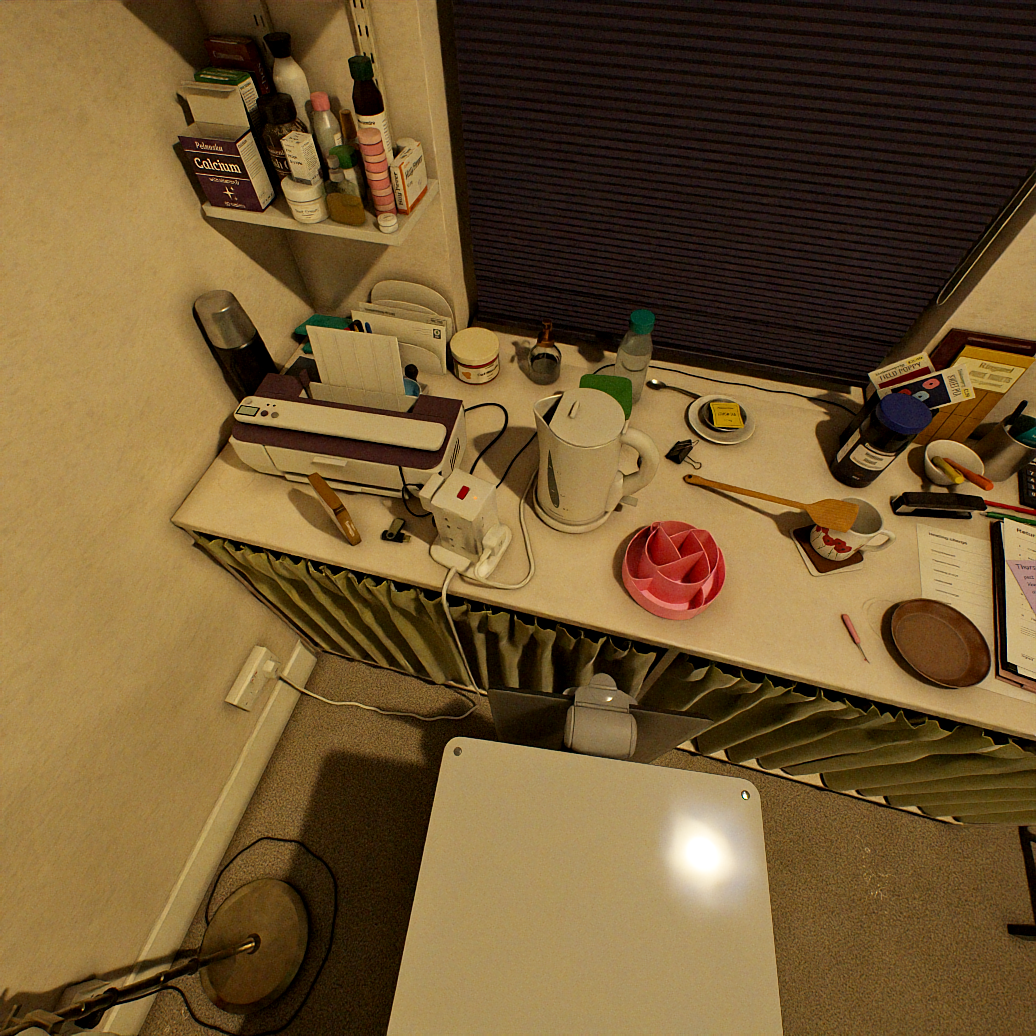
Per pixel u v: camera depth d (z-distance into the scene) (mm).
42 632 795
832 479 1035
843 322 1010
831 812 1443
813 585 910
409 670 1510
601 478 845
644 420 1118
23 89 627
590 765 715
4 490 702
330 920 1312
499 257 1082
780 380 1185
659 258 994
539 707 860
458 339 1143
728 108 781
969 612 884
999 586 893
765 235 913
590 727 724
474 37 789
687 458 1062
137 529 921
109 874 1033
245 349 968
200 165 824
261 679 1350
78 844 945
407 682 1631
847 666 834
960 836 1414
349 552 943
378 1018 1215
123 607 928
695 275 1006
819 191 838
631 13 723
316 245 1130
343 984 1247
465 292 1217
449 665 1432
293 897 1319
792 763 1294
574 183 925
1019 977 1258
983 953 1282
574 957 605
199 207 901
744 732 1158
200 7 819
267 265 1092
